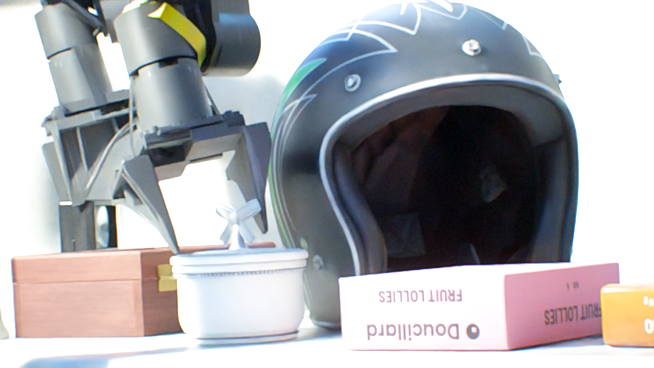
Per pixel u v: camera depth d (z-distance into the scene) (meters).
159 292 1.528
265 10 2.041
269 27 2.039
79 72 1.856
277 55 2.033
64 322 1.553
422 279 1.200
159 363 1.264
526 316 1.183
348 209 1.414
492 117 1.541
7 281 2.259
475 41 1.408
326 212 1.422
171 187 2.117
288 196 1.464
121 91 1.855
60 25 1.860
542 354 1.127
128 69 1.452
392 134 1.601
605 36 1.817
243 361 1.227
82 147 1.828
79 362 1.305
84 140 1.838
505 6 1.877
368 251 1.408
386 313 1.217
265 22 2.041
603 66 1.818
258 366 1.216
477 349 1.176
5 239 2.260
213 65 1.488
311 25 2.008
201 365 1.243
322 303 1.463
